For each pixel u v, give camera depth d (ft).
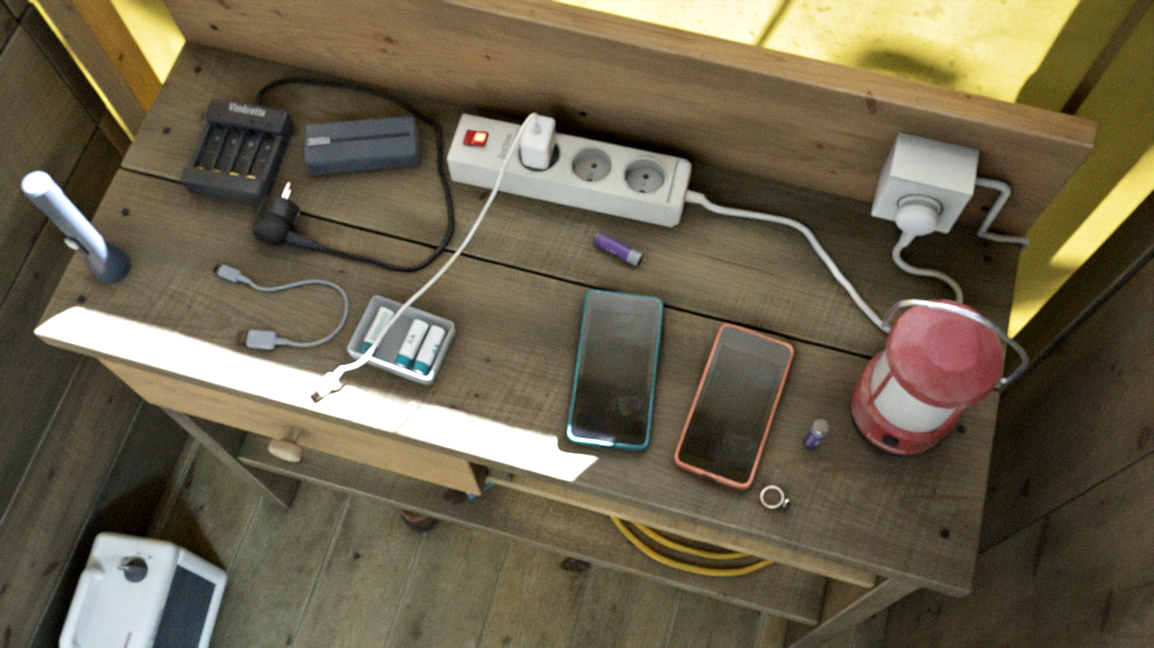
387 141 3.587
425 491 4.827
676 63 3.190
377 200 3.607
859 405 3.156
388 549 5.714
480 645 5.532
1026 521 3.807
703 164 3.643
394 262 3.516
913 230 3.202
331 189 3.626
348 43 3.585
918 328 2.817
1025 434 4.067
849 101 3.124
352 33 3.525
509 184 3.556
